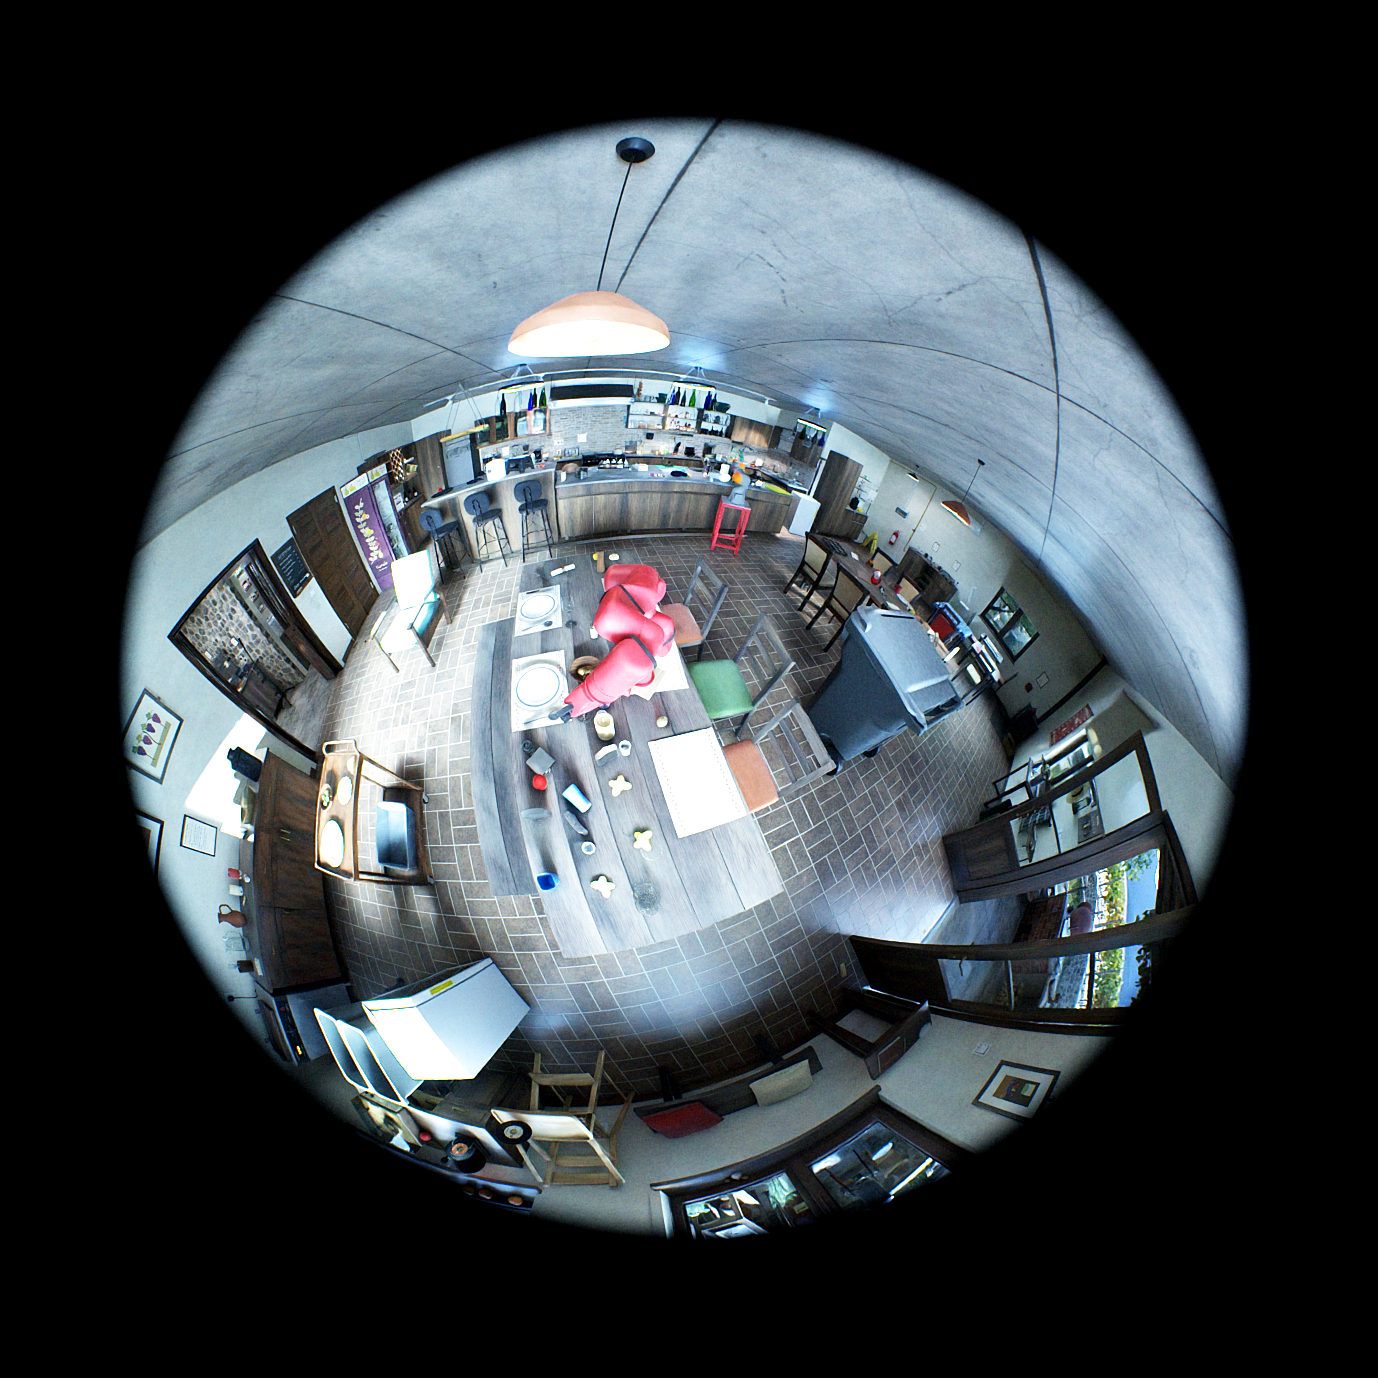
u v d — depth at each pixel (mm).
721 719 2151
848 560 2838
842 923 1213
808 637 2931
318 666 1172
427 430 2070
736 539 3850
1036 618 2059
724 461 5161
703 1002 834
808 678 2558
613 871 816
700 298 407
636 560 1958
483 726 1332
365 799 1022
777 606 3171
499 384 1869
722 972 1002
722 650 2585
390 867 714
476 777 1152
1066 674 1454
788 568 3860
